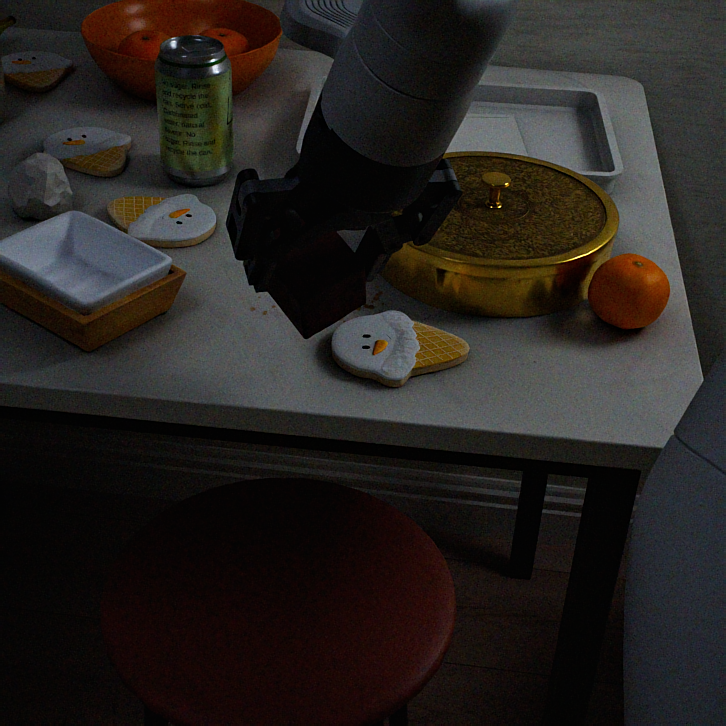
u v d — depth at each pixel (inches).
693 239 57.48
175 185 41.64
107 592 40.71
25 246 34.46
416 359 32.73
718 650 9.05
